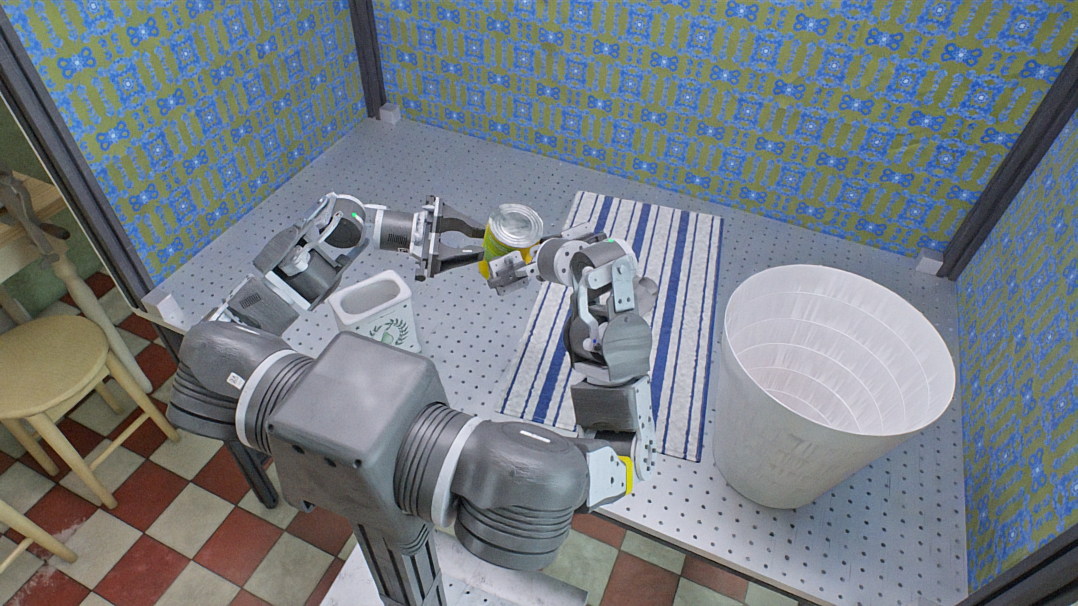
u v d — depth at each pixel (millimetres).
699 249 1318
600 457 616
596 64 1333
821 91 1181
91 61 950
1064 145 999
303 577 1619
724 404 849
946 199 1216
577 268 708
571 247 736
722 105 1279
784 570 859
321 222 809
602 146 1462
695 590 1627
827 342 933
